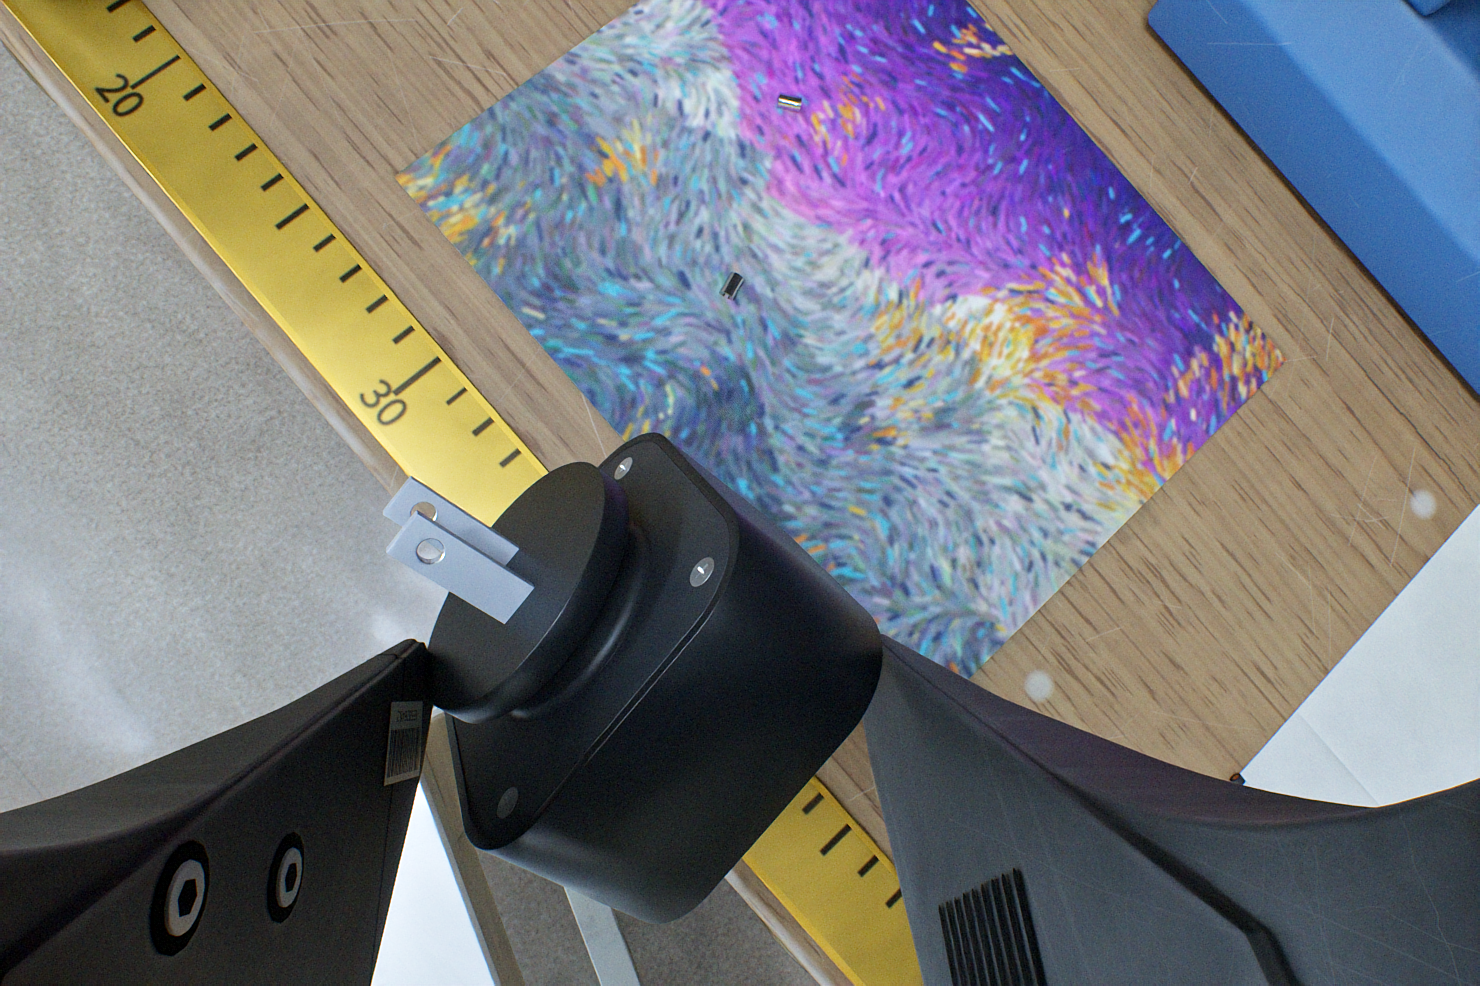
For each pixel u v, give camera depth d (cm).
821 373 24.6
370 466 22.9
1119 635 24.9
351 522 99.8
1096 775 8.2
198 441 98.8
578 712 12.4
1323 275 27.3
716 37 25.6
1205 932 6.1
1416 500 26.7
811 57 25.9
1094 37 27.4
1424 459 26.9
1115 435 25.5
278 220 23.3
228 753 8.7
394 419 23.0
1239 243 27.0
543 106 24.6
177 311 100.4
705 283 24.5
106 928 6.1
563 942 96.8
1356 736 25.4
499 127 24.4
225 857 7.8
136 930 6.5
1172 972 6.5
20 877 5.4
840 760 23.4
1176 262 26.5
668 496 13.9
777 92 25.6
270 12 24.1
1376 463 26.7
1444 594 26.3
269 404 100.3
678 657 11.5
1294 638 25.5
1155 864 6.7
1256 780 24.8
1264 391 26.5
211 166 23.2
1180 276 26.5
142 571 96.2
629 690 11.8
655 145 24.9
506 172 24.2
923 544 24.4
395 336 23.3
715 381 24.2
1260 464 26.1
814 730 12.6
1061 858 8.1
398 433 22.9
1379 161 24.7
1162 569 25.3
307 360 23.0
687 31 25.5
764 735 12.3
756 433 24.2
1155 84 27.4
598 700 12.2
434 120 24.3
